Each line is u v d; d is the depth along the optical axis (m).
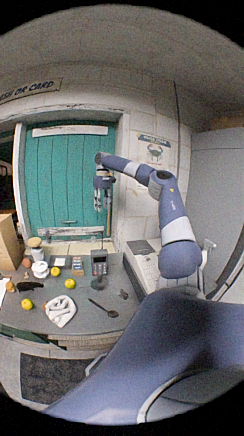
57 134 0.696
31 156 0.713
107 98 0.548
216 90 0.381
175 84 0.522
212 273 0.602
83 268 0.697
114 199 0.931
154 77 0.506
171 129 0.702
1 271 0.536
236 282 0.697
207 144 0.602
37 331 0.282
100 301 0.510
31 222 0.878
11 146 0.834
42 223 0.904
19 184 0.692
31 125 0.621
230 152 0.439
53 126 0.675
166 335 0.064
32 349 0.480
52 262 0.748
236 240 0.456
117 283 0.636
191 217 0.863
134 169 0.426
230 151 0.437
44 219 0.898
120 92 0.542
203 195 0.728
